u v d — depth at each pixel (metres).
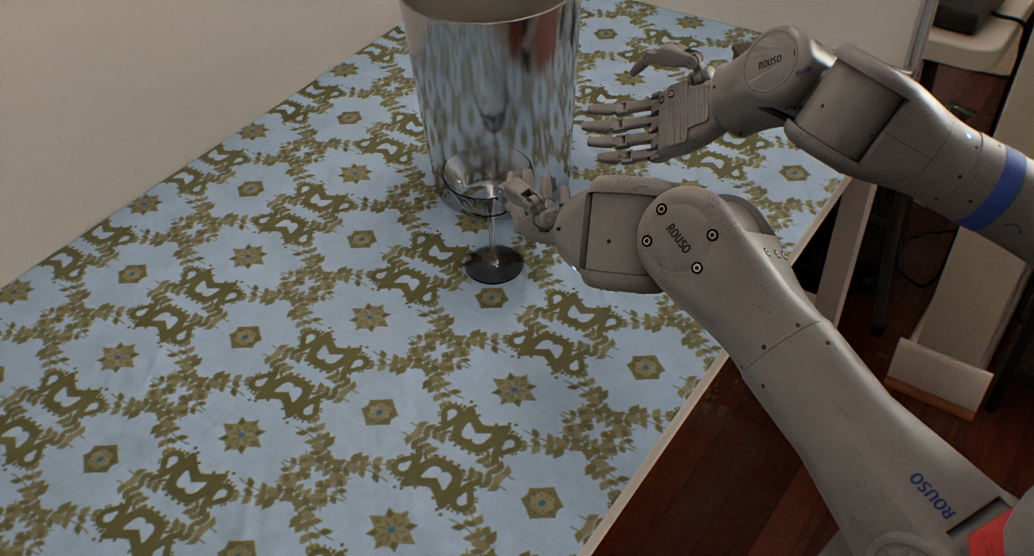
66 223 1.270
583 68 1.547
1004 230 0.844
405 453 0.992
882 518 0.637
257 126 1.475
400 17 1.693
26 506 0.970
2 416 1.062
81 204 1.279
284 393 1.064
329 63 1.583
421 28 1.093
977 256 1.688
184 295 1.195
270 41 1.455
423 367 1.081
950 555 0.599
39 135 1.189
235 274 1.219
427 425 1.018
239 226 1.292
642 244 0.748
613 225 0.779
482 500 0.944
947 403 1.900
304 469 0.984
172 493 0.971
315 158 1.401
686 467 1.840
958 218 0.856
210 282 1.210
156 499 0.967
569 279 1.175
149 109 1.314
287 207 1.317
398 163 1.380
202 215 1.315
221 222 1.301
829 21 1.515
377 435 1.012
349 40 1.603
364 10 1.607
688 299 0.728
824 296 1.790
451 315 1.140
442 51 1.095
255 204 1.327
